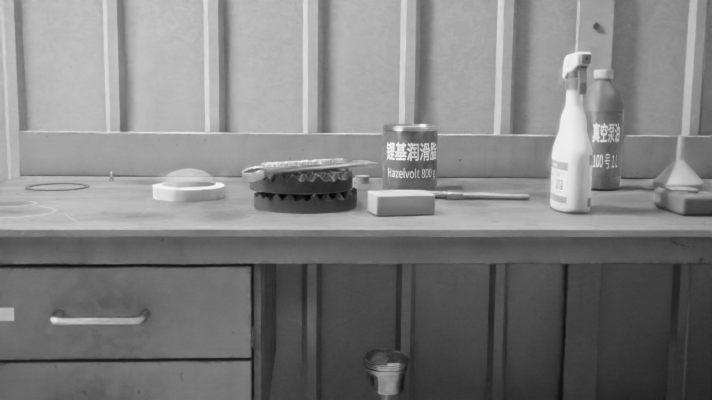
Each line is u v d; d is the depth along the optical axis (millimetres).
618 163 1812
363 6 2025
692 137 2041
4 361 1366
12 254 1335
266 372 1562
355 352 2134
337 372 2139
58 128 2025
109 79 2002
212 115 2025
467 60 2054
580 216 1464
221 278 1359
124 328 1361
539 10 2048
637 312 2158
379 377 1856
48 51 2001
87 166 1976
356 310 2120
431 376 2153
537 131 2085
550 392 2174
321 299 2112
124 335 1363
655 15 2063
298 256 1359
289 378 2134
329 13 2023
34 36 1995
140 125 2034
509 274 2129
